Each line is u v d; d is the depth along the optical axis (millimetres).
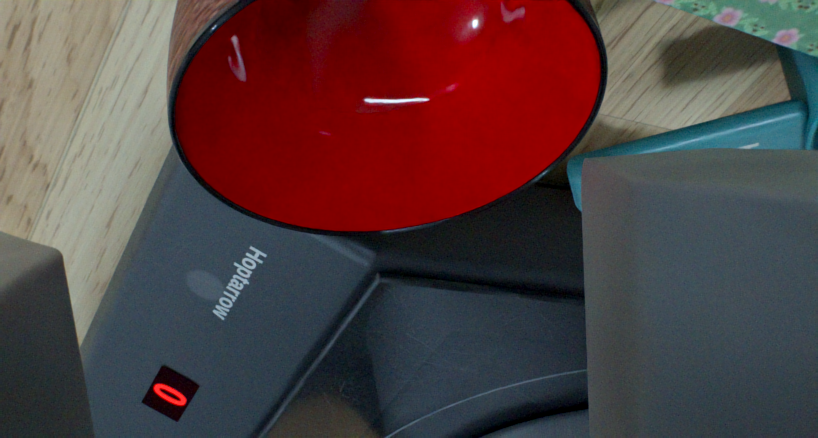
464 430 505
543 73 356
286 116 370
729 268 74
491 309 428
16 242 86
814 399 70
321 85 375
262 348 449
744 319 74
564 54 345
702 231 76
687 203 77
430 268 411
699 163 90
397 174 373
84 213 448
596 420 111
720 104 450
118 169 431
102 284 487
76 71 388
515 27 361
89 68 388
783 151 95
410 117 379
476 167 367
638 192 82
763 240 71
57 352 73
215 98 350
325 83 375
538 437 495
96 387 499
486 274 420
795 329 70
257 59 362
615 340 96
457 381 469
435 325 432
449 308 424
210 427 494
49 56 381
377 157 375
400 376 459
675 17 408
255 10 354
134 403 499
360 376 454
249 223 406
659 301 82
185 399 485
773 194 69
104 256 472
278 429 480
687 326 79
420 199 369
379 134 378
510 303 427
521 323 439
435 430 501
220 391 475
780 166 83
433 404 482
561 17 342
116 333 470
